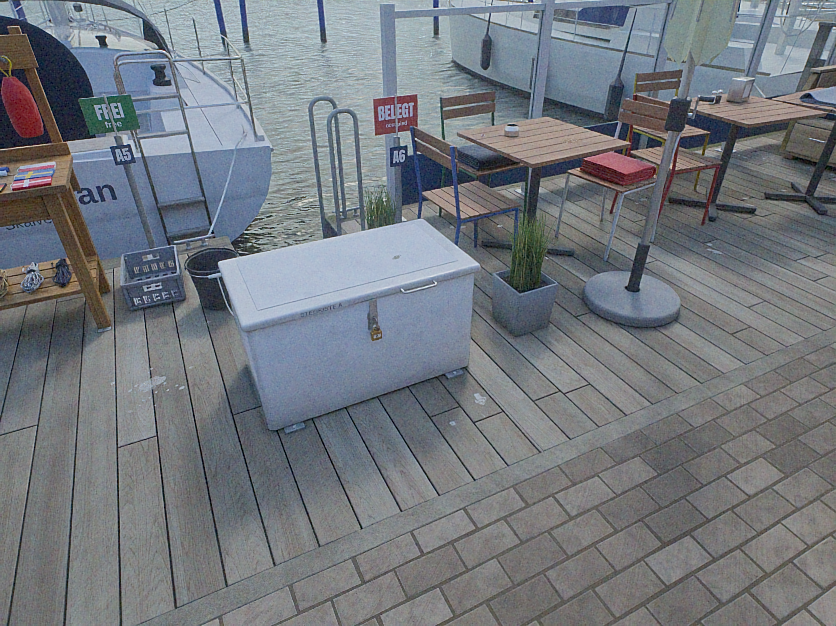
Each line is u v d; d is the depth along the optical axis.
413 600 1.570
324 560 1.677
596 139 2.988
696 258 3.324
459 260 2.183
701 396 2.281
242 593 1.593
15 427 2.178
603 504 1.839
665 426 2.138
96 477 1.960
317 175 3.657
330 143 3.196
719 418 2.174
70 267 2.825
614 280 2.959
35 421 2.205
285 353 1.958
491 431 2.126
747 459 1.994
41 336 2.711
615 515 1.800
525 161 2.687
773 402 2.247
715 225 3.727
